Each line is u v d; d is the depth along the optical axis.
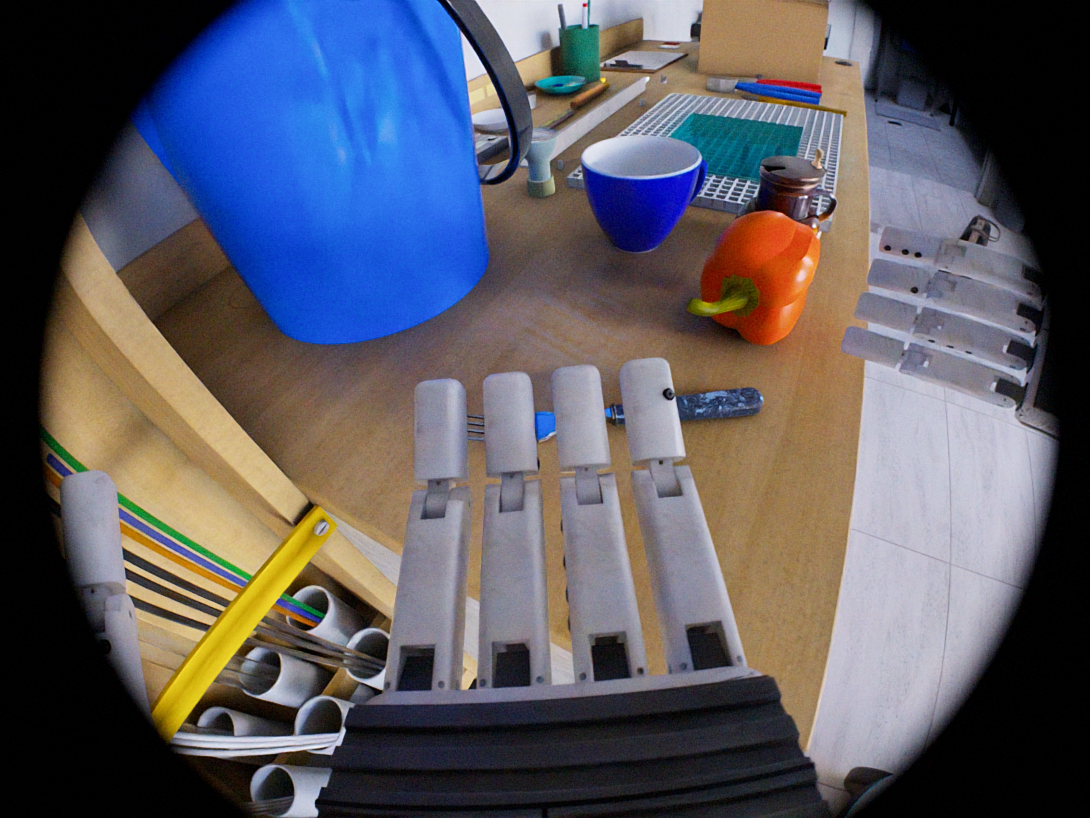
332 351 0.340
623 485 0.241
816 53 0.728
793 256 0.259
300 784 0.497
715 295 0.296
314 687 0.657
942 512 1.098
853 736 0.799
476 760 0.061
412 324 0.349
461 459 0.120
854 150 0.536
